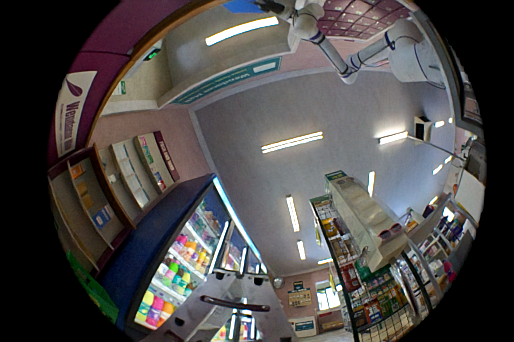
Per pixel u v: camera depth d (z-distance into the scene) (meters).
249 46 1.533
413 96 1.794
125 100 0.819
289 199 2.946
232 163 2.719
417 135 2.182
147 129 1.212
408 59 0.168
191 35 1.362
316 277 4.090
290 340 0.134
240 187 2.932
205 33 1.378
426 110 1.828
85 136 0.268
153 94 1.298
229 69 1.231
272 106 2.276
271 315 0.220
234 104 2.272
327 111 2.259
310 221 3.293
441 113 1.636
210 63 1.635
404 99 1.901
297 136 2.472
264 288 0.313
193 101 1.894
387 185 2.846
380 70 1.740
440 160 2.371
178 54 1.505
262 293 0.295
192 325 0.136
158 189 1.197
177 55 1.511
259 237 3.583
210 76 1.235
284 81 2.090
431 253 0.739
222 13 1.201
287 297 3.588
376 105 2.099
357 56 0.545
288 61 1.443
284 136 2.481
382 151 2.486
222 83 1.632
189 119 2.228
